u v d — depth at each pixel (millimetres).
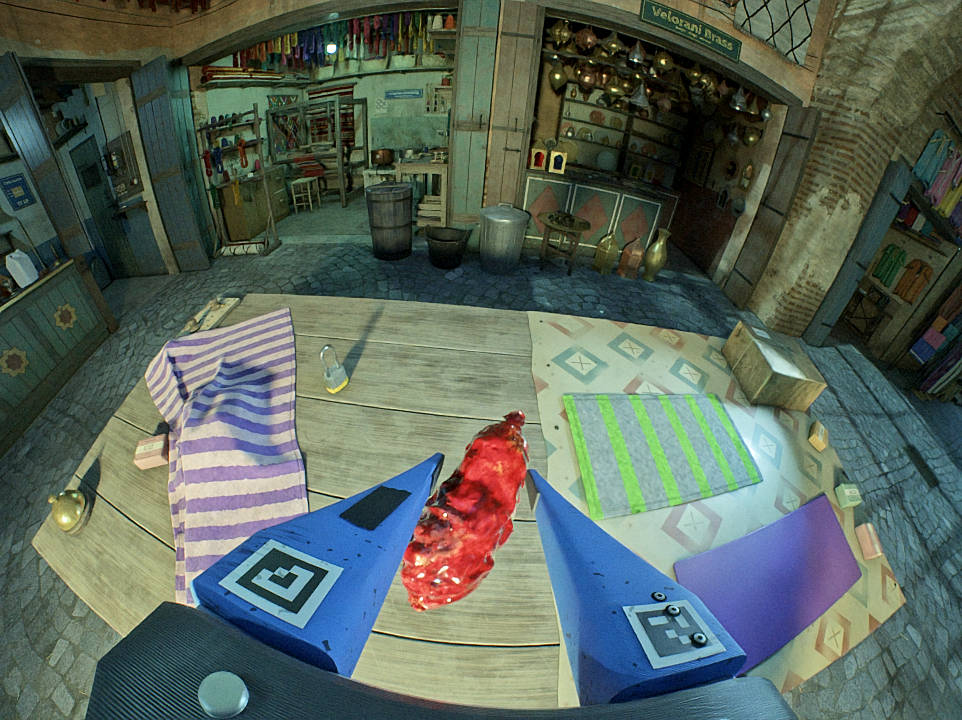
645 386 584
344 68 3153
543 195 2688
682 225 3765
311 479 390
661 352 675
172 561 237
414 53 3210
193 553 248
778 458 443
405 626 264
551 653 246
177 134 1658
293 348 587
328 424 465
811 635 175
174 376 468
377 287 2292
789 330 2402
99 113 1007
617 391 569
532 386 566
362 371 560
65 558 148
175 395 437
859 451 1238
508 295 2318
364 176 4138
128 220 1912
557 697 202
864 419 1503
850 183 1209
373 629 255
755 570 284
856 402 1677
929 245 1324
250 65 2182
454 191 2484
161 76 1048
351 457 426
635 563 66
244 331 616
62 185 675
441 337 652
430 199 3282
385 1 1357
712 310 2549
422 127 4064
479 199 2519
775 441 477
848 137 1027
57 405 946
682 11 1163
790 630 193
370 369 566
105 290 2225
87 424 957
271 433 430
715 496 396
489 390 551
